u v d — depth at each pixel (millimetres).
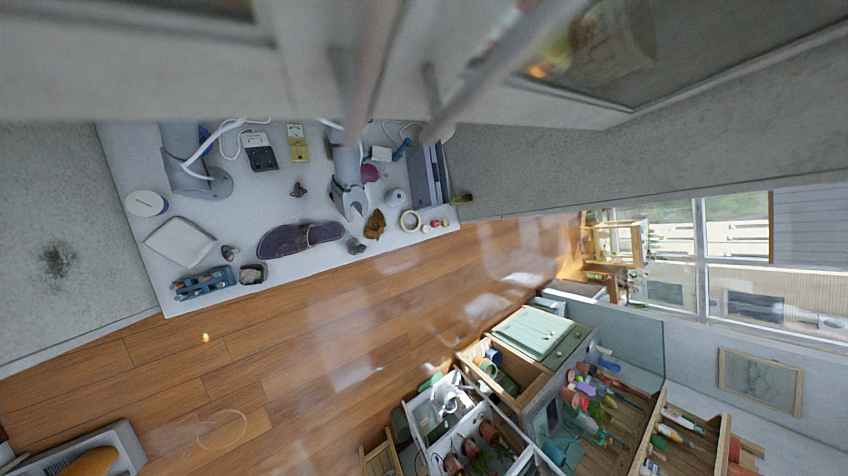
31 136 302
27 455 775
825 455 968
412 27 85
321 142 636
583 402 1415
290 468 1270
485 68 74
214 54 74
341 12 72
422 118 172
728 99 249
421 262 1780
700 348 1384
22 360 238
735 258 2329
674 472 1067
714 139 267
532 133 506
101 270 356
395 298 1658
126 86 76
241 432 1153
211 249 504
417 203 748
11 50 55
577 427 1344
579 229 3258
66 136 351
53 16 52
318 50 85
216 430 1097
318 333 1375
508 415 1635
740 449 1073
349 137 96
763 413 1182
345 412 1450
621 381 1623
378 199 726
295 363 1304
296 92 106
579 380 1433
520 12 132
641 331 1689
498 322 2260
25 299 254
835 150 198
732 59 231
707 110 266
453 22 87
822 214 1764
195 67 77
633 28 276
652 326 1612
